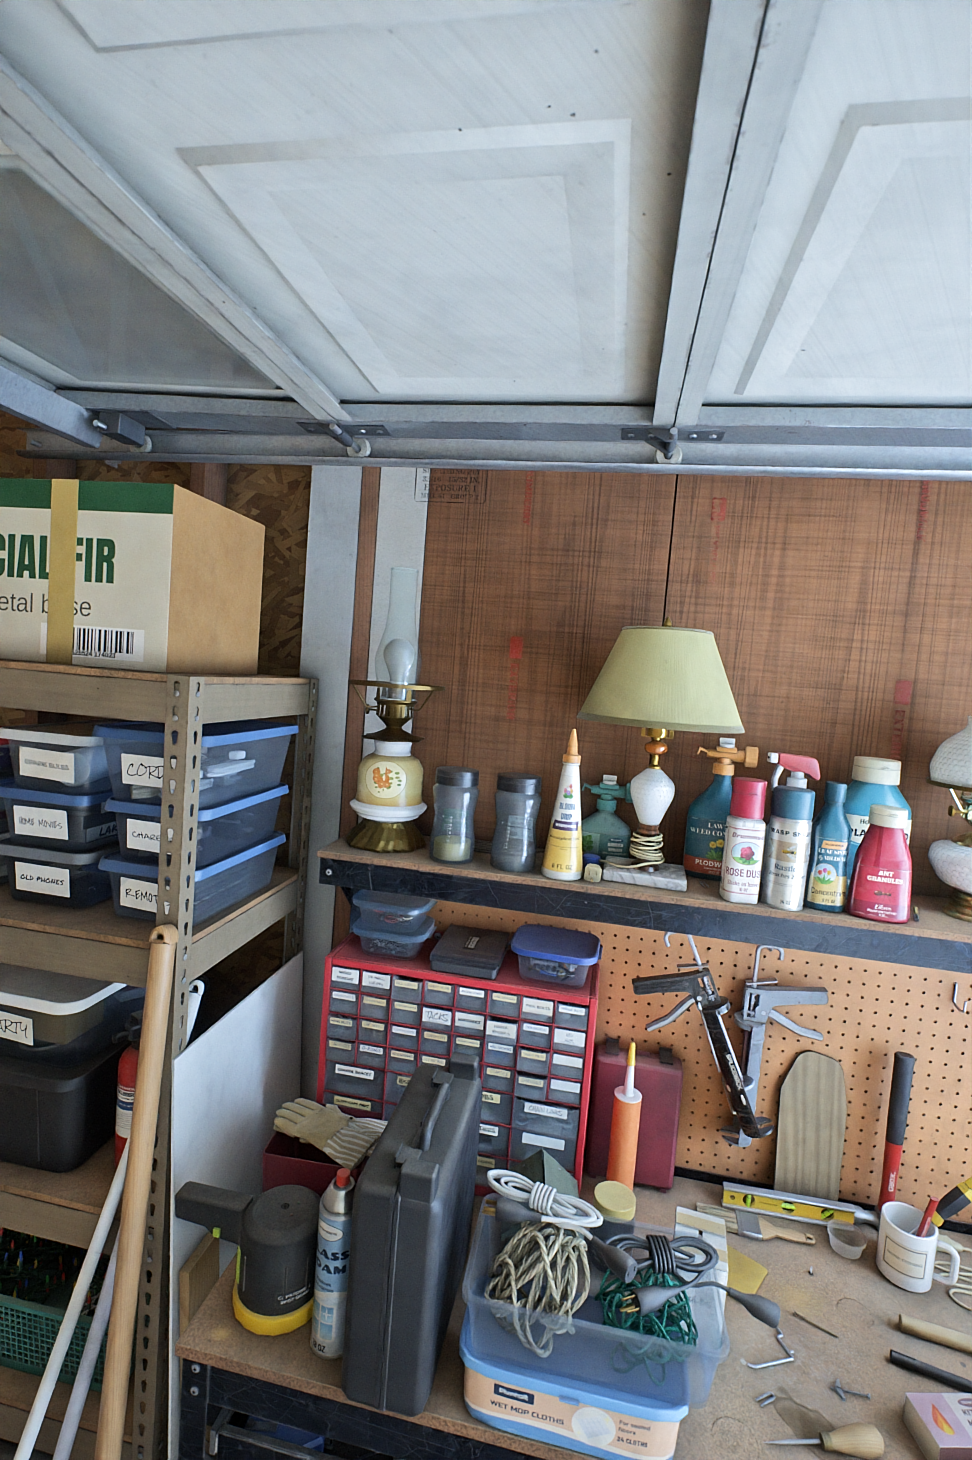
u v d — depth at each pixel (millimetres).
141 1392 1131
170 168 615
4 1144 1206
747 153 502
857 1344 1039
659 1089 1307
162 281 741
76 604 1140
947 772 1153
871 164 540
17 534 1152
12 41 497
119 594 1126
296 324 884
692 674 1135
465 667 1463
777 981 1282
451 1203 937
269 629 1631
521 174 586
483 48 473
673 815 1400
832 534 1319
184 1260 1141
